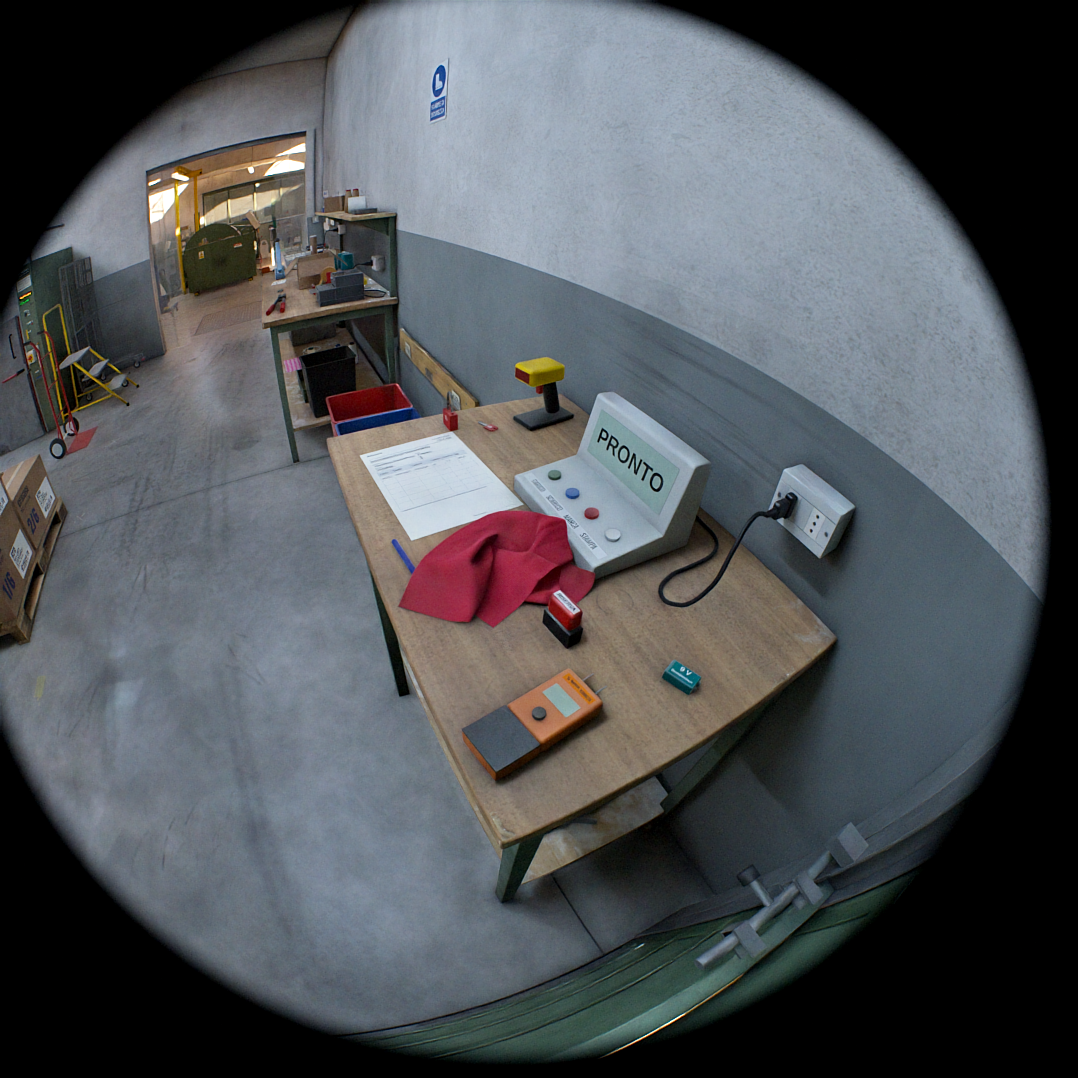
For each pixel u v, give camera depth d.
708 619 0.691
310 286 2.844
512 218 1.228
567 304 1.135
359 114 2.452
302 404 2.931
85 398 3.915
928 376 0.420
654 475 0.773
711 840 1.070
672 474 0.739
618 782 0.497
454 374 1.980
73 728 1.276
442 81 1.288
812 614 0.693
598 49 0.651
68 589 1.853
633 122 0.699
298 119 3.723
